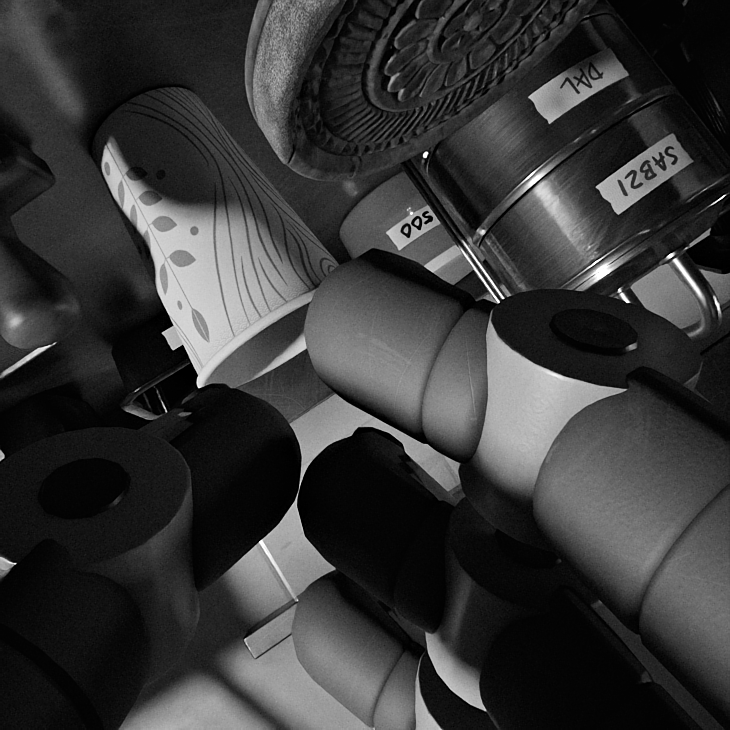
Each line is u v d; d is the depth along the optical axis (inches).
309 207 18.45
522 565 3.16
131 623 2.94
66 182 11.26
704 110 17.29
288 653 24.96
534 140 11.96
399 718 3.98
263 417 3.99
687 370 2.46
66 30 8.50
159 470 3.40
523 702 2.85
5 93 8.82
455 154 13.04
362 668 4.13
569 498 2.32
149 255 10.26
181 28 9.67
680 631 1.98
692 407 2.20
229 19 10.09
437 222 19.54
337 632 4.28
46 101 9.38
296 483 4.10
